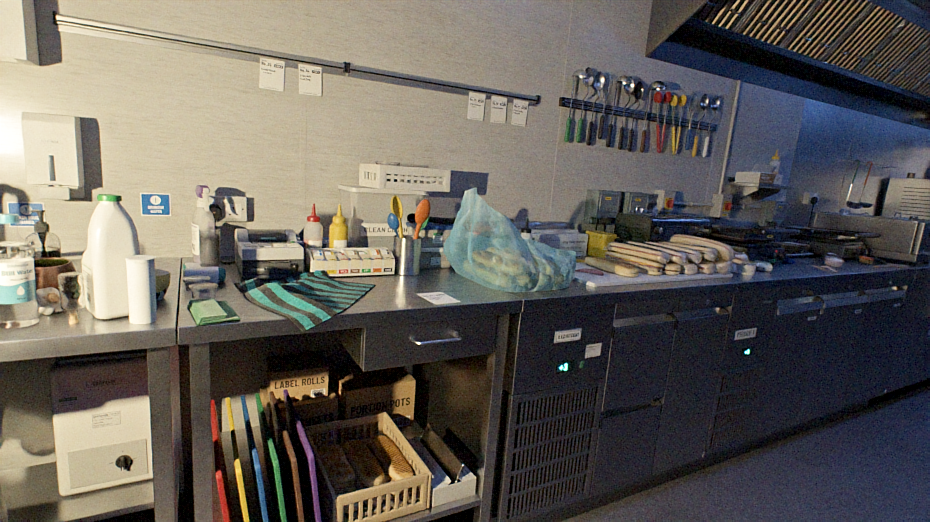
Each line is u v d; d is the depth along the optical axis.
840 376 2.551
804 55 2.943
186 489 1.808
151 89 1.522
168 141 1.571
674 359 1.830
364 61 1.816
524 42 2.126
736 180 2.957
